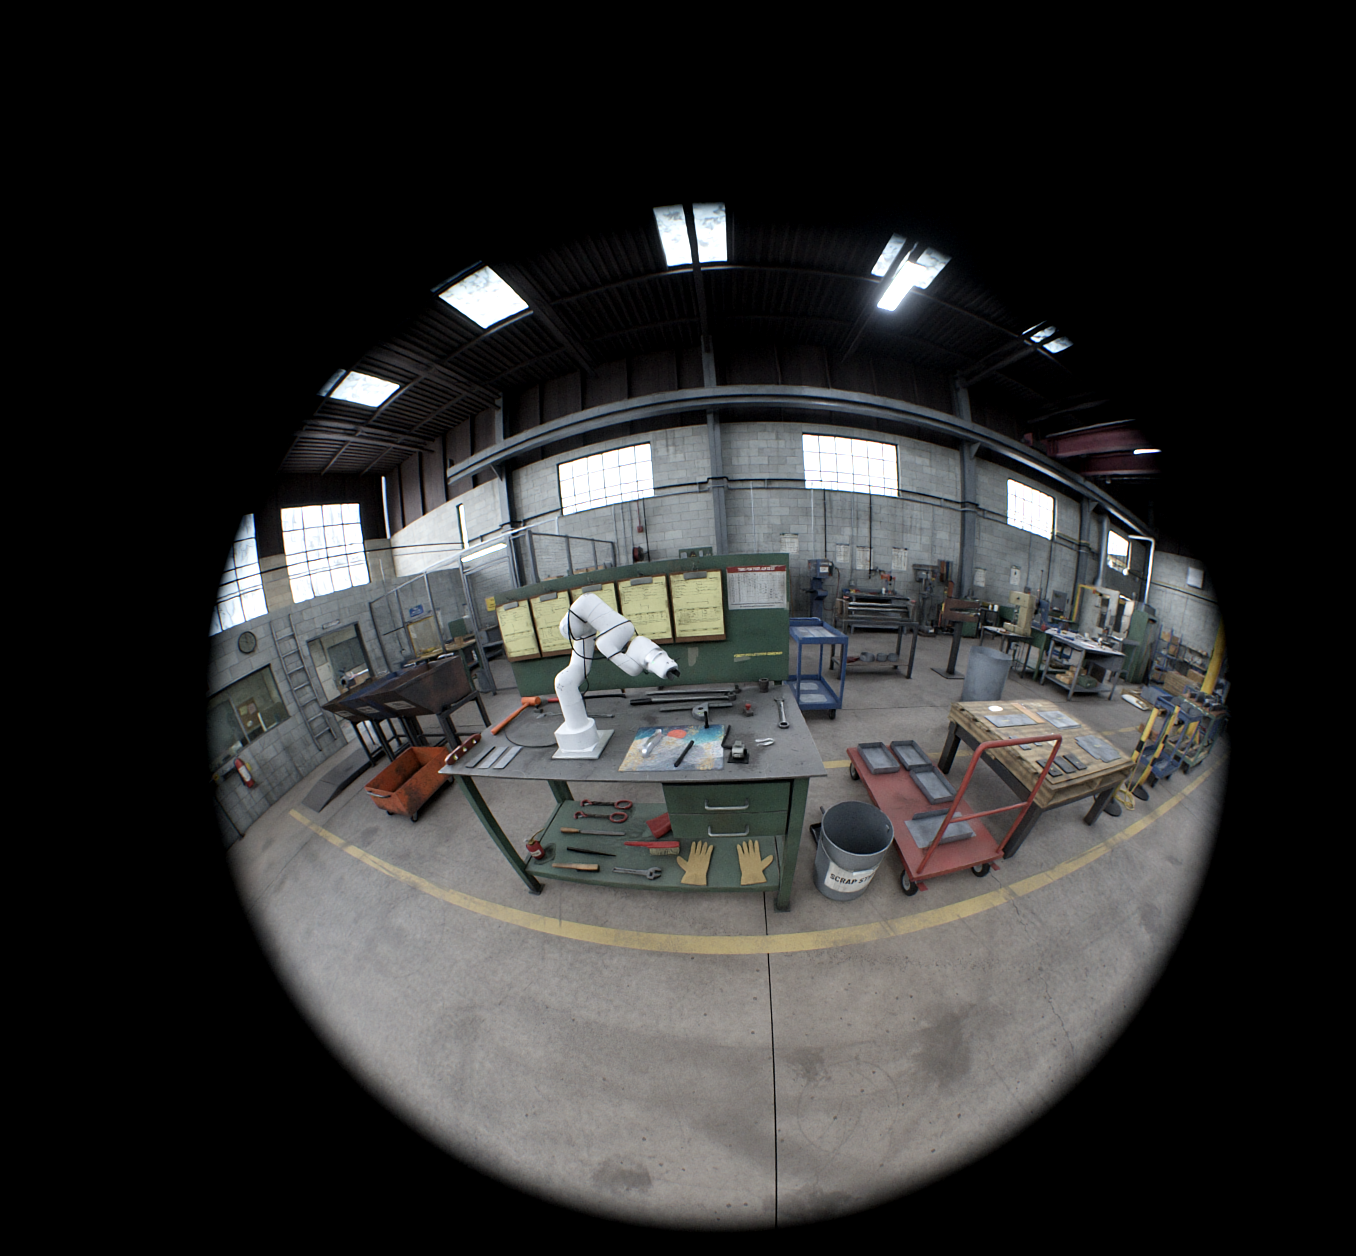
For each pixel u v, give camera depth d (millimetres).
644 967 1074
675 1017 874
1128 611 4263
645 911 1337
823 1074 618
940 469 4826
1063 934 732
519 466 5237
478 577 6477
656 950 1150
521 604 1280
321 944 622
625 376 4199
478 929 1127
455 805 2016
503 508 5406
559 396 4390
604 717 1280
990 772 1949
